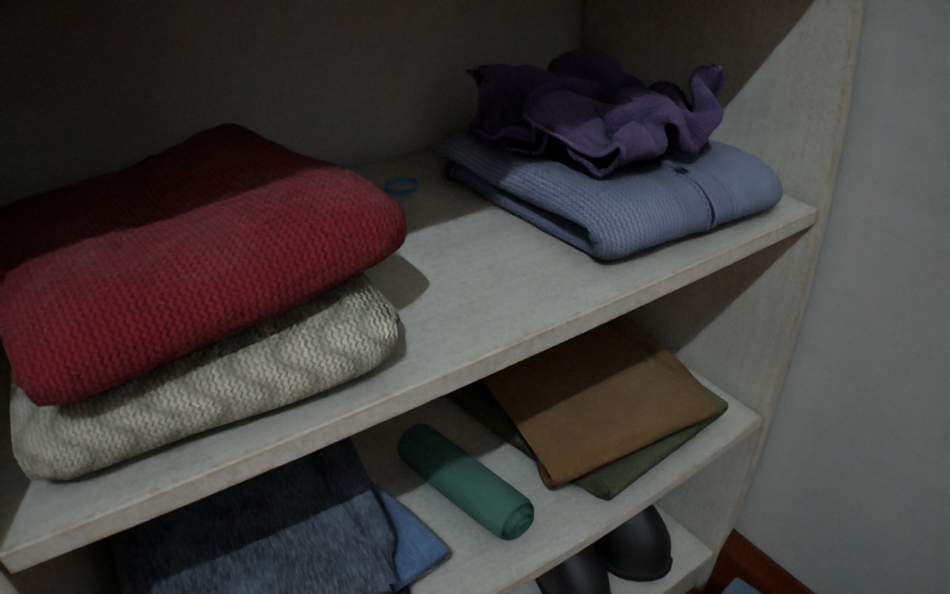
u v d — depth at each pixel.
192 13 0.574
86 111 0.555
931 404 0.620
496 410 0.805
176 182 0.454
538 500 0.722
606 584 0.874
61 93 0.531
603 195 0.544
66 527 0.318
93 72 0.542
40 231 0.388
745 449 0.868
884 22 0.529
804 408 0.784
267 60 0.646
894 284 0.624
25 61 0.494
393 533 0.582
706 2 0.678
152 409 0.346
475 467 0.702
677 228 0.555
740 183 0.596
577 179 0.571
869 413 0.698
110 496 0.340
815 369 0.752
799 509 0.836
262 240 0.369
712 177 0.592
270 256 0.362
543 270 0.548
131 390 0.345
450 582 0.632
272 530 0.566
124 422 0.338
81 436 0.326
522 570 0.643
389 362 0.448
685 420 0.726
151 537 0.544
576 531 0.683
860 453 0.724
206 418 0.365
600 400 0.749
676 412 0.725
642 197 0.543
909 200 0.578
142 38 0.556
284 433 0.390
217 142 0.519
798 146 0.652
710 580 1.021
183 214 0.401
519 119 0.626
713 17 0.679
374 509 0.590
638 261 0.559
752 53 0.656
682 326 0.902
